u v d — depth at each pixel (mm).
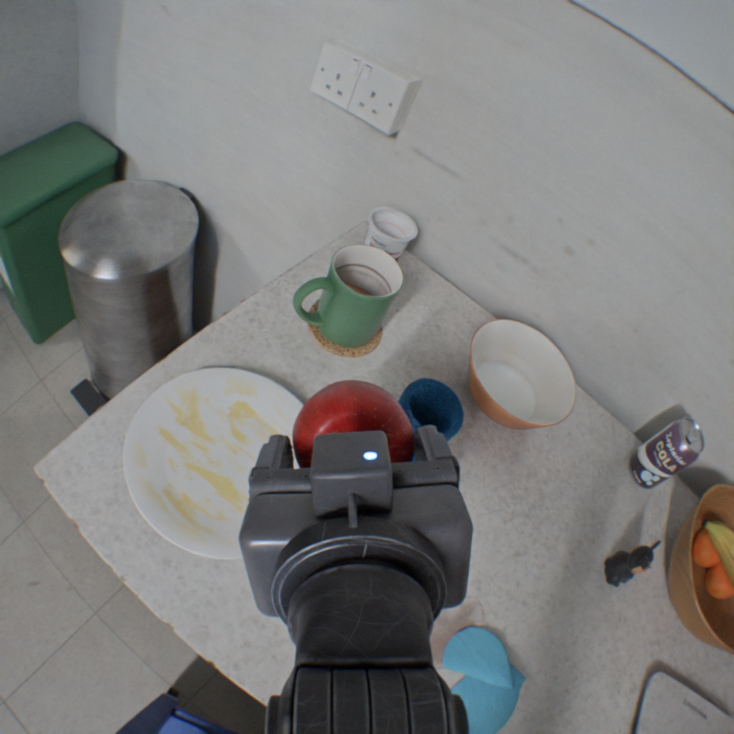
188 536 394
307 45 619
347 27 566
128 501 407
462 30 487
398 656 131
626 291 570
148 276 832
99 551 369
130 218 851
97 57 910
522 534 512
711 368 538
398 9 510
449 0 466
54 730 695
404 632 136
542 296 656
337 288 513
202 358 520
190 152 918
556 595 477
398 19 521
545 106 495
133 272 809
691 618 420
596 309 614
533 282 652
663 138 425
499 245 652
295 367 550
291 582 171
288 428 490
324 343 575
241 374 503
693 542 547
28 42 815
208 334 539
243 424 484
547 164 541
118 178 1158
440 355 625
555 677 414
